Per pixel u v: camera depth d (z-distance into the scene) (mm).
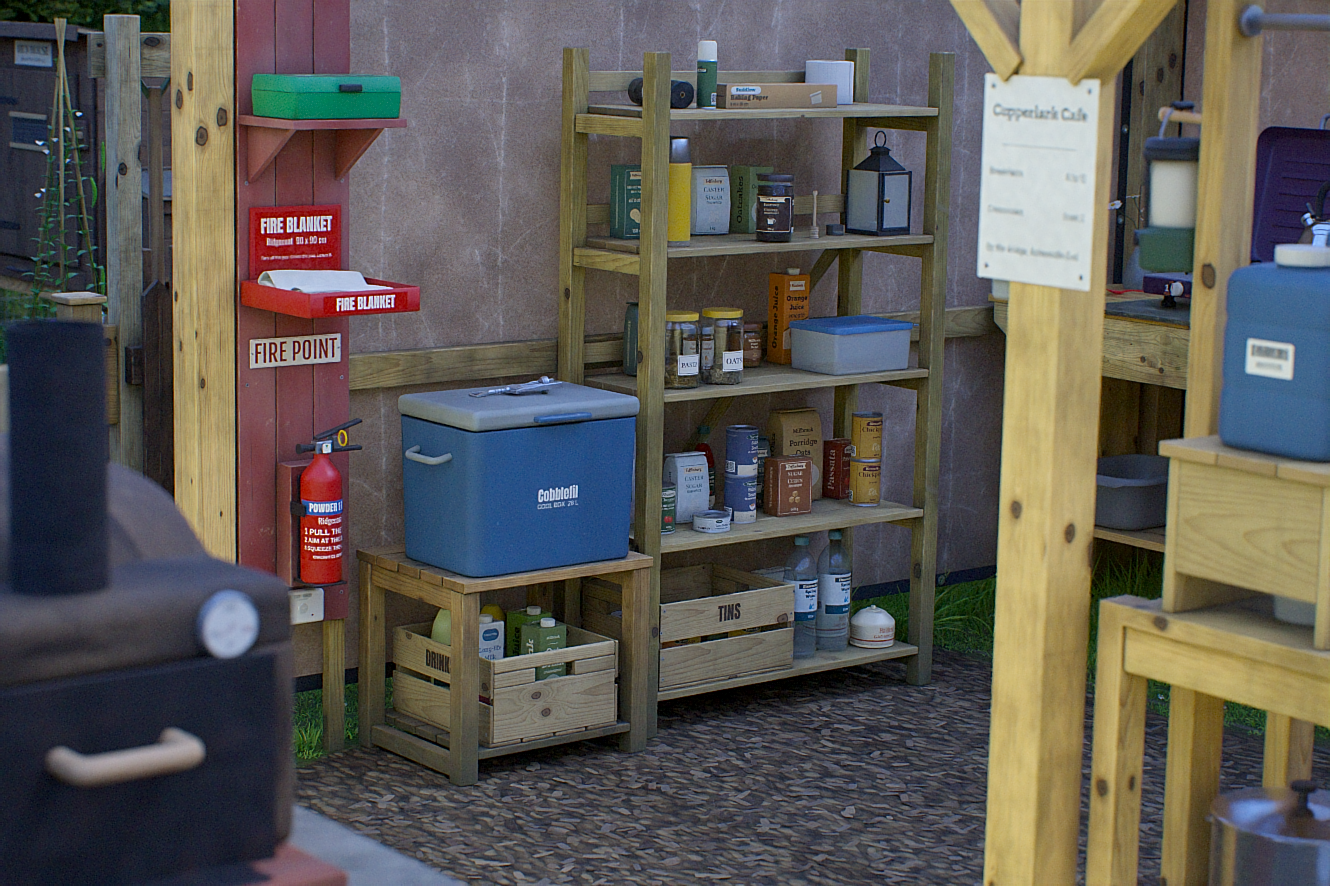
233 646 2497
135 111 6096
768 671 6359
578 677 5903
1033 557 3788
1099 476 6891
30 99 10021
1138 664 3776
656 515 6058
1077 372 3754
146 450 6177
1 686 2371
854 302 6739
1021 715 3833
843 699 6514
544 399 5824
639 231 6223
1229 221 3803
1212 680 3674
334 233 5771
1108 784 3831
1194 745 3921
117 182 6097
